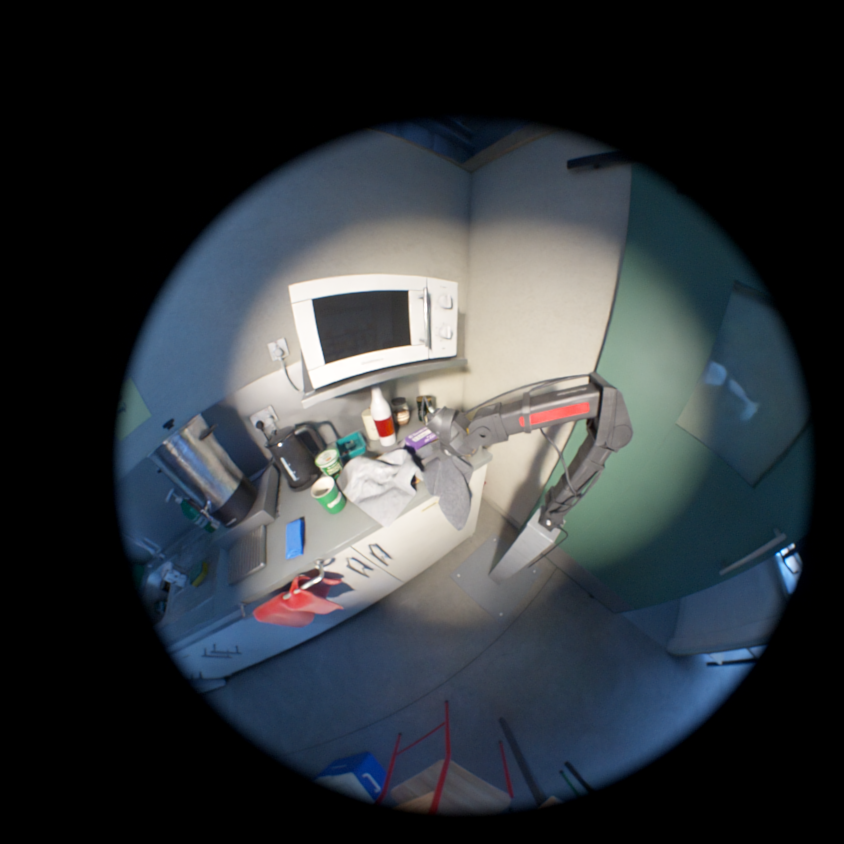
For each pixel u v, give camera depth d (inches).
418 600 37.33
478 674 23.53
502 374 33.97
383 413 23.94
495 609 35.98
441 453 18.46
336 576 18.13
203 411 8.02
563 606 35.20
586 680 18.06
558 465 31.40
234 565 8.62
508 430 12.03
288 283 9.25
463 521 26.56
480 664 25.51
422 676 22.46
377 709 13.77
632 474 20.07
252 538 12.01
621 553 25.25
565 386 25.17
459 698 18.69
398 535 23.33
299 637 17.72
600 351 17.91
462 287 26.86
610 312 13.67
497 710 16.00
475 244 19.11
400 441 28.76
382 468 21.35
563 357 22.84
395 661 24.44
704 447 9.77
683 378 9.63
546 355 24.87
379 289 10.45
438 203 10.57
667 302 6.77
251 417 15.03
